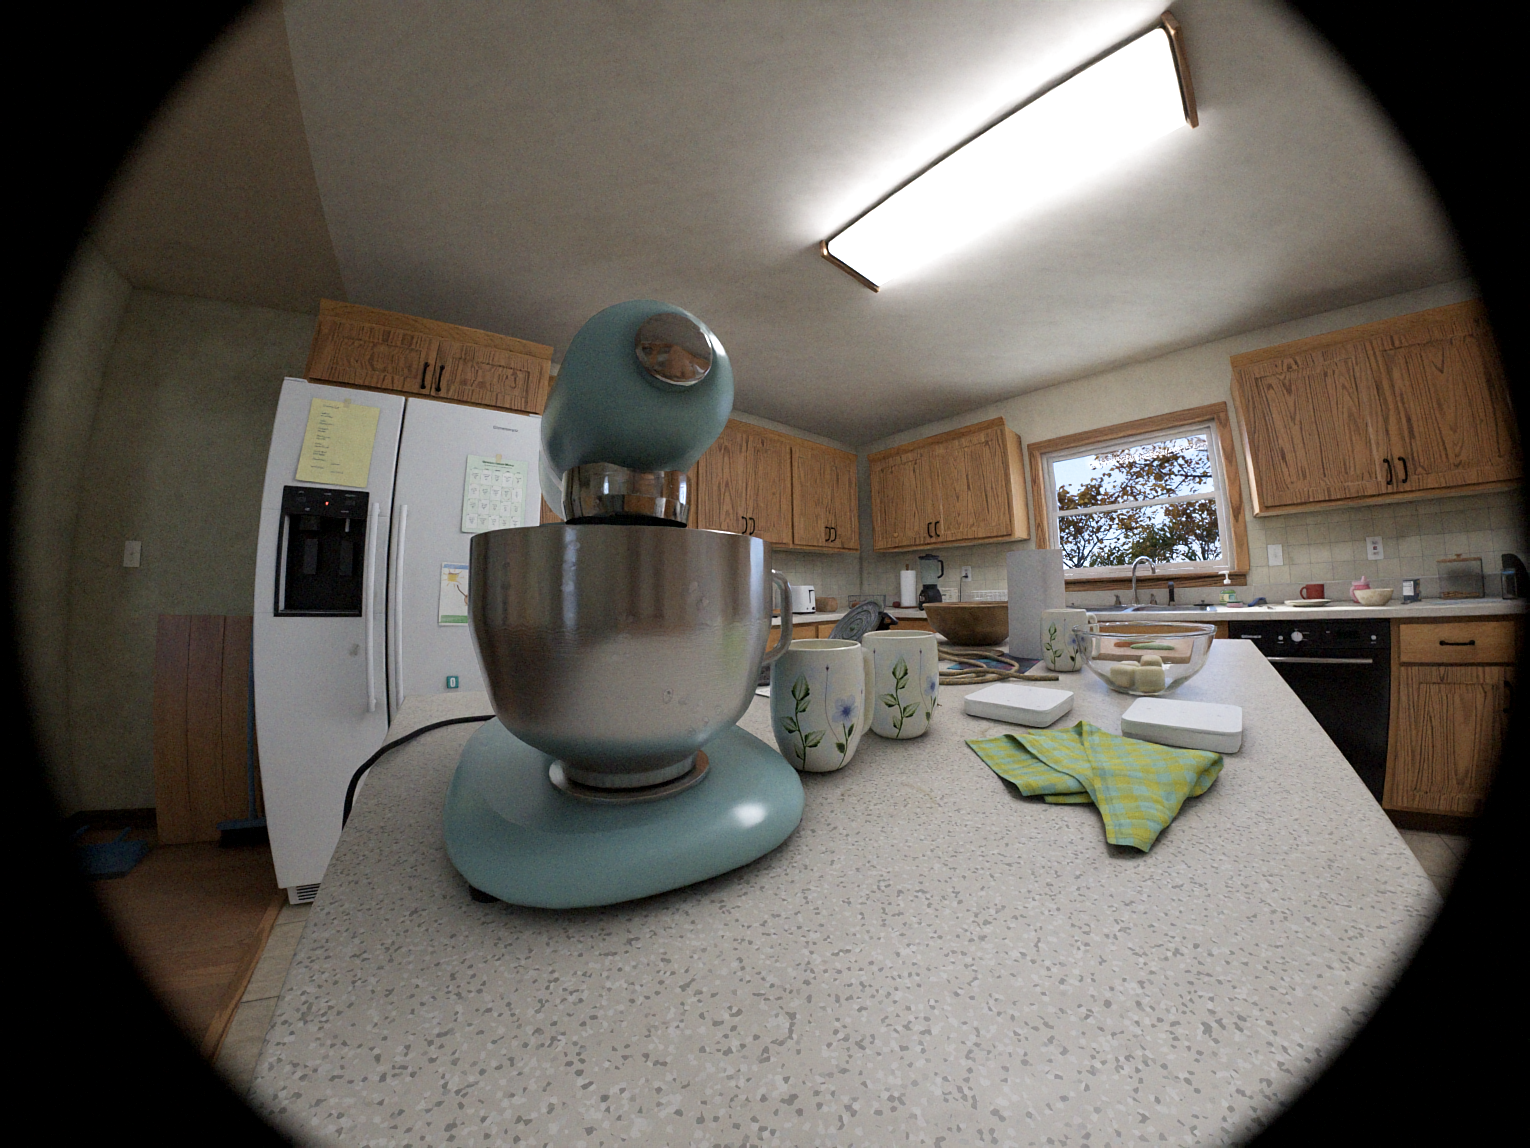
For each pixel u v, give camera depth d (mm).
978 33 704
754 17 707
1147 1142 57
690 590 205
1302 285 1261
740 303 1897
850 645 395
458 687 1273
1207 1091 63
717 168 1158
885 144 1060
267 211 945
